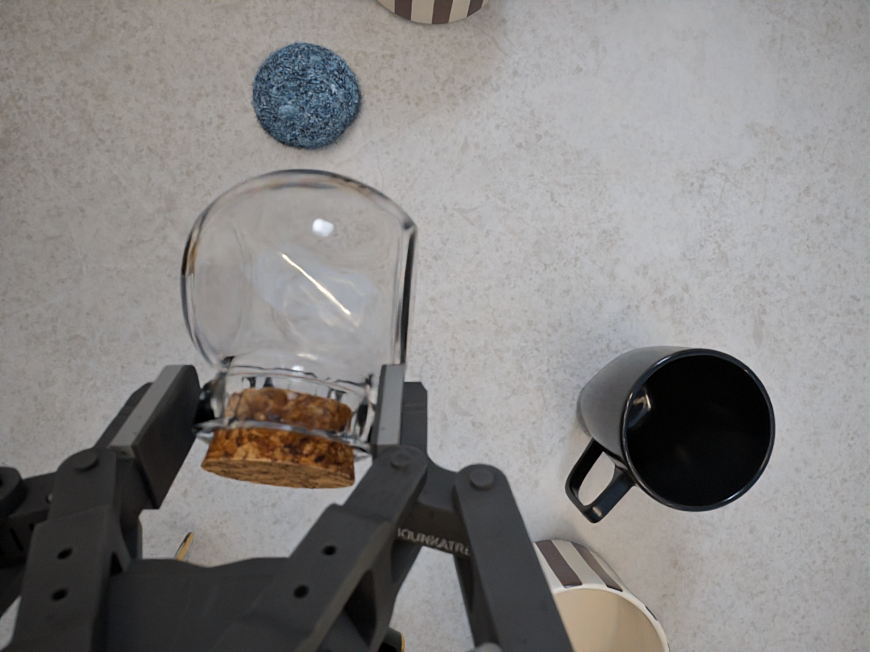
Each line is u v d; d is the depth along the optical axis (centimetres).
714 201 39.6
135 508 14.0
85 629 9.0
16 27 34.7
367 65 37.0
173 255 35.9
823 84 40.3
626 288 39.1
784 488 40.6
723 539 40.2
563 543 37.7
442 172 37.6
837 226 40.6
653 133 39.1
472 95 37.7
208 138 36.0
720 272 39.8
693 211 39.5
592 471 39.1
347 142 36.9
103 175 35.4
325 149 36.8
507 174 38.1
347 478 16.6
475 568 11.2
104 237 35.5
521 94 38.1
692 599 40.0
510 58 37.9
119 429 14.9
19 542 12.8
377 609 12.0
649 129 39.0
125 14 35.4
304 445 15.5
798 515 40.7
